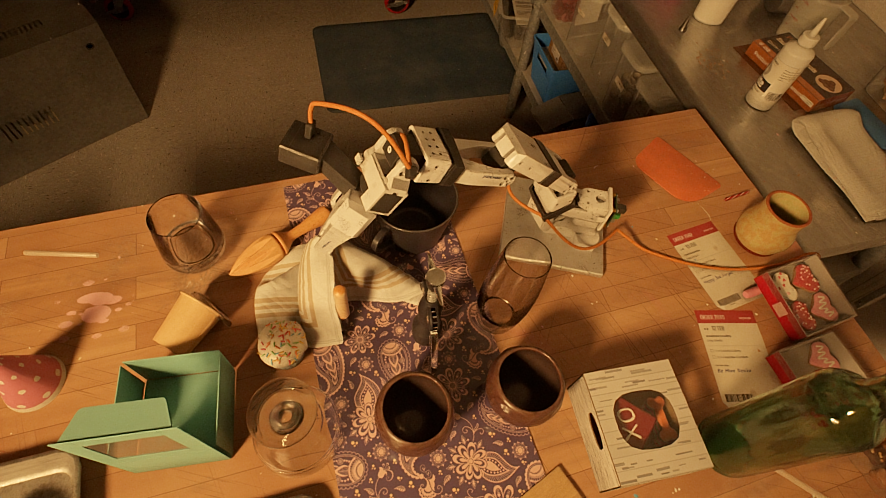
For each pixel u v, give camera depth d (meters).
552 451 0.605
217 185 1.895
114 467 0.561
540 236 0.754
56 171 1.875
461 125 2.150
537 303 0.707
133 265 0.693
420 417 0.596
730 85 1.014
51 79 1.692
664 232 0.789
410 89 2.217
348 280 0.660
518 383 0.626
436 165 0.498
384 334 0.665
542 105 1.738
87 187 1.848
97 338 0.636
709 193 0.835
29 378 0.565
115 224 0.724
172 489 0.554
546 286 0.723
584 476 0.593
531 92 1.909
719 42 1.088
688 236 0.788
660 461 0.546
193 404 0.601
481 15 2.539
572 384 0.627
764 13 1.162
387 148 0.501
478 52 2.385
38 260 0.686
